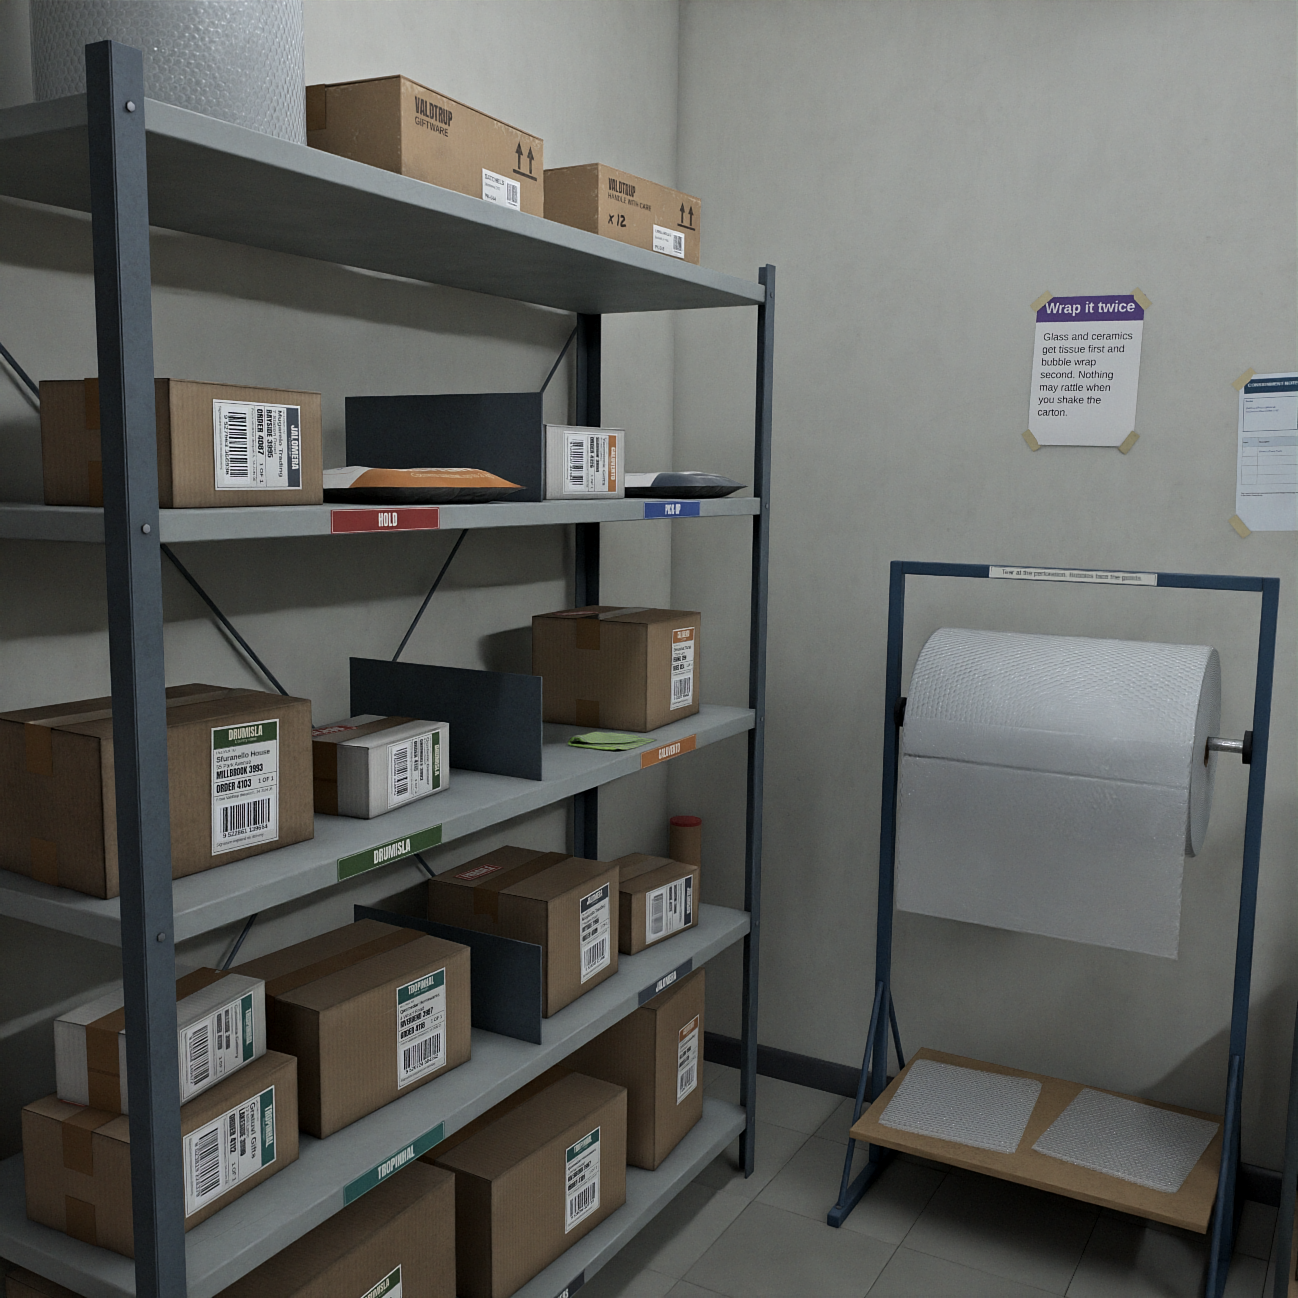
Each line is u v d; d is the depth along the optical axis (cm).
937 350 282.5
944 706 241.1
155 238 183.9
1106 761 226.0
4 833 152.2
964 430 281.4
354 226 177.6
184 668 194.0
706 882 324.8
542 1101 230.3
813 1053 315.2
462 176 180.3
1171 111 255.0
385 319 225.9
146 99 128.1
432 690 209.1
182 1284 142.7
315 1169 168.6
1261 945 263.0
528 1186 212.6
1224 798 263.5
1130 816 227.8
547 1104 229.2
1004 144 271.1
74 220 172.8
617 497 226.0
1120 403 265.2
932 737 241.6
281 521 147.6
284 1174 167.4
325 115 172.2
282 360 206.1
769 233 298.5
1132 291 261.8
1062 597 275.0
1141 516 265.6
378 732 185.8
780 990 317.8
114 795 142.6
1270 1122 265.8
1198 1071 271.6
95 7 139.9
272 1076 165.5
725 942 257.4
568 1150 221.3
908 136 280.7
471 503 183.6
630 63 287.5
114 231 125.8
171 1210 140.6
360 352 221.1
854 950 307.0
